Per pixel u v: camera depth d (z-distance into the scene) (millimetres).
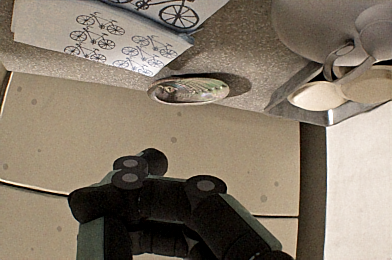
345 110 409
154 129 480
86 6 240
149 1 246
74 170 427
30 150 413
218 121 516
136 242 172
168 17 266
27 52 347
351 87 282
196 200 153
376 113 455
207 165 490
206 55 345
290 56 328
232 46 322
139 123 475
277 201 511
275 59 338
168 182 162
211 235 136
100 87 471
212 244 136
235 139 516
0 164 392
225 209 142
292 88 341
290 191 523
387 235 381
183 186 160
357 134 498
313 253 554
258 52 328
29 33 275
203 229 142
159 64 334
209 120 511
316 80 368
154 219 179
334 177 544
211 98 428
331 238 513
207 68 376
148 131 476
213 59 353
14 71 432
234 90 432
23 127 417
